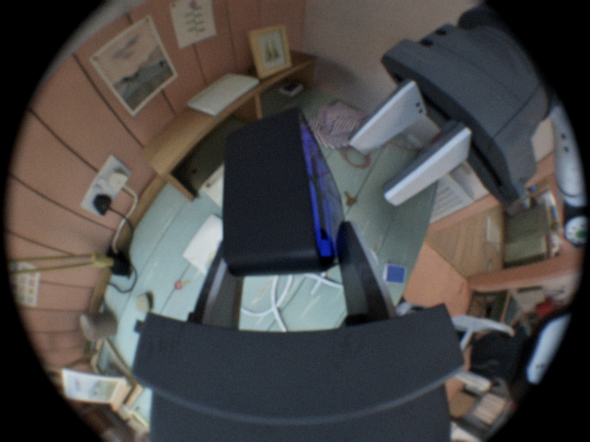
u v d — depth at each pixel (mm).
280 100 556
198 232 393
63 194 139
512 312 544
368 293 57
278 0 249
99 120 162
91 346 235
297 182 63
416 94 73
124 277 354
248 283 381
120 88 162
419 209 453
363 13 275
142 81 199
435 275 1161
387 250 414
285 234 61
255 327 352
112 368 231
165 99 291
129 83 174
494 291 837
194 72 302
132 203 373
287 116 71
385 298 53
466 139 52
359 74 538
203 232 390
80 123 119
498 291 787
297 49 527
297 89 562
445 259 1199
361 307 59
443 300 1095
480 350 180
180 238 401
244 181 72
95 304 281
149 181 400
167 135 312
